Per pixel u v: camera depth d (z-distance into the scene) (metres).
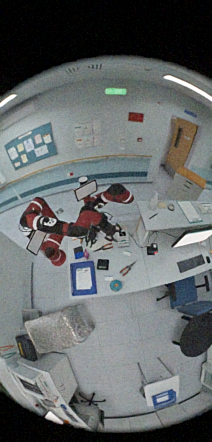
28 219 0.551
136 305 1.706
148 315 1.632
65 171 2.253
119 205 2.591
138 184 2.986
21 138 1.059
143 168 2.564
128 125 1.498
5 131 0.656
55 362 0.873
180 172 2.146
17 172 1.735
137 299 1.750
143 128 1.567
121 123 1.446
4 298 0.946
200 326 1.171
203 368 0.870
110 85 0.582
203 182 2.086
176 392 0.448
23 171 1.799
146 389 0.560
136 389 0.902
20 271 1.477
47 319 0.907
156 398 0.399
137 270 1.211
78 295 1.067
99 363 1.214
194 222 1.086
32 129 1.012
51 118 0.989
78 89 0.554
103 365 1.198
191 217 1.113
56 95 0.529
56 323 0.902
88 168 2.345
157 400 0.402
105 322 1.570
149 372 1.116
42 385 0.369
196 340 1.071
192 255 1.300
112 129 1.557
